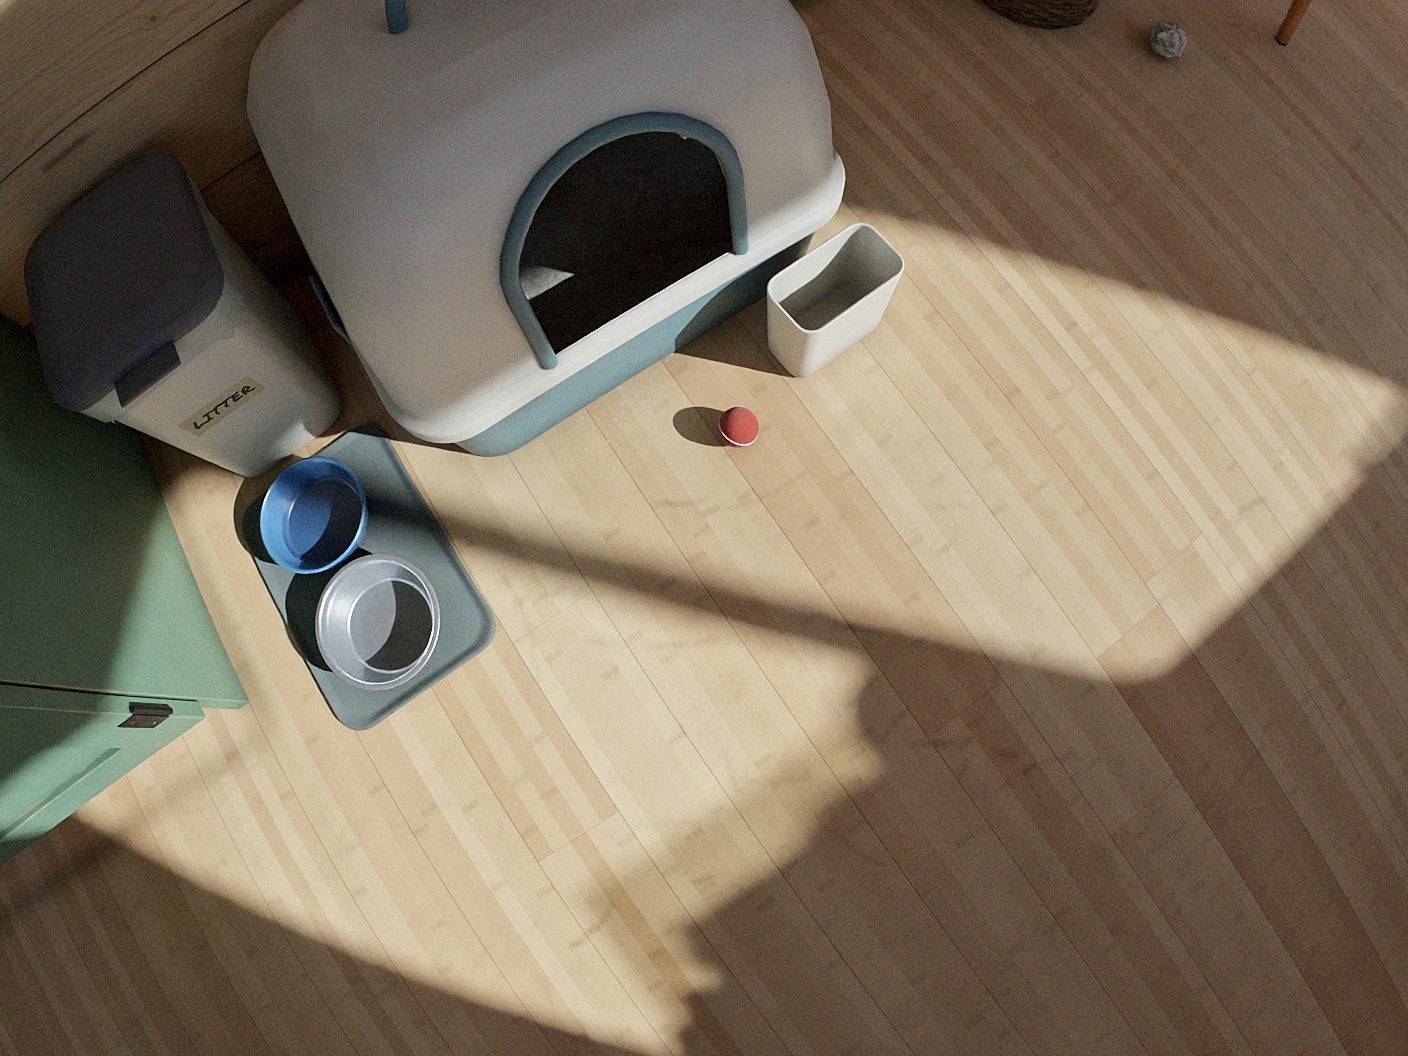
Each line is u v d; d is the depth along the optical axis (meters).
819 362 0.844
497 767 0.767
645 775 0.767
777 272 0.844
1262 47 1.028
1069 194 0.940
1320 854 0.738
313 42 0.515
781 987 0.714
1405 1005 0.684
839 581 0.817
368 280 0.531
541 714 0.781
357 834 0.746
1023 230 0.925
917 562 0.822
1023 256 0.915
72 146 0.575
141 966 0.695
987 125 0.965
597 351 0.717
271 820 0.746
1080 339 0.889
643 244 0.855
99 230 0.577
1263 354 0.889
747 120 0.596
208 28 0.583
